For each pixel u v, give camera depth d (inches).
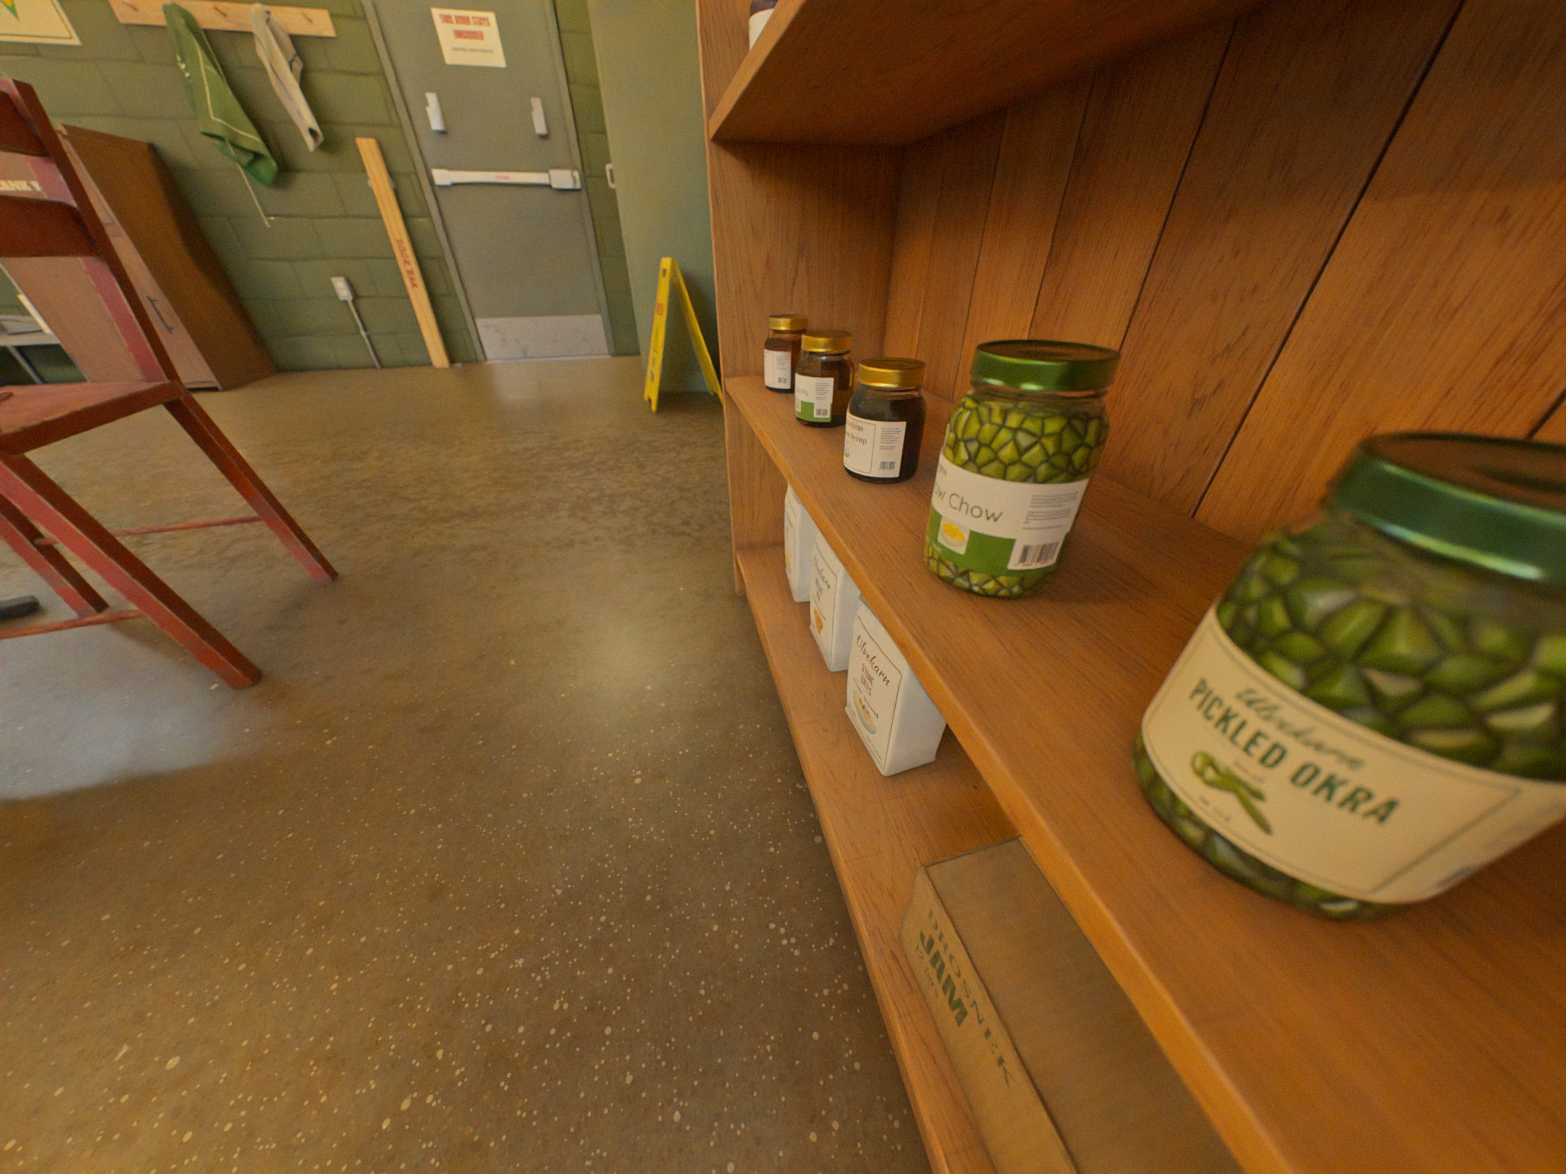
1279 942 6.03
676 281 87.51
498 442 78.89
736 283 30.17
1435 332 10.18
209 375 107.43
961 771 23.31
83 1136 17.06
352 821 26.44
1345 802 5.26
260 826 26.25
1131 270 16.27
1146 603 11.77
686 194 87.28
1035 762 8.16
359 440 80.25
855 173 28.50
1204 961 5.87
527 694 33.94
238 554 50.05
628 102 79.21
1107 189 16.69
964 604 11.79
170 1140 16.96
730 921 22.37
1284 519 13.14
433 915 22.66
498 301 129.28
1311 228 11.82
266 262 114.92
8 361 114.13
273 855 24.98
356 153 108.68
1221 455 14.43
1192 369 14.86
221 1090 17.97
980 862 14.88
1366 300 11.09
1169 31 13.41
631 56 76.49
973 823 21.20
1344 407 11.69
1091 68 16.14
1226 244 13.56
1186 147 14.18
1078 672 9.87
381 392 107.76
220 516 57.34
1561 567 3.88
